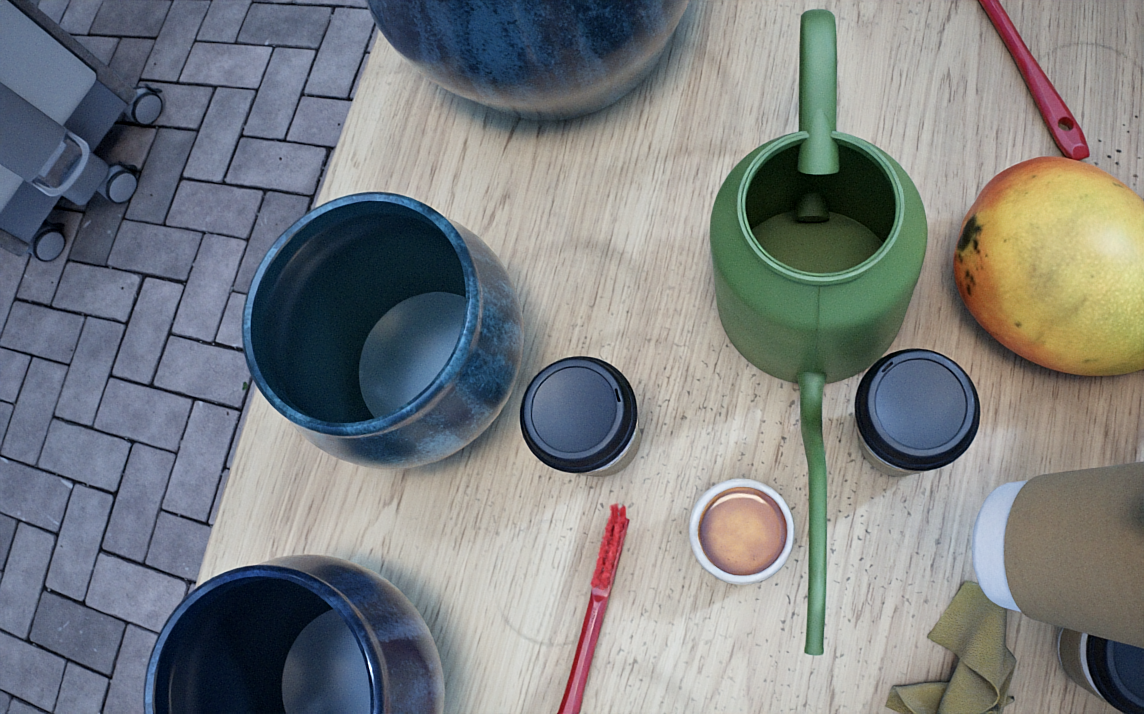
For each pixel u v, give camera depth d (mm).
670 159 660
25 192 1690
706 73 672
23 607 1646
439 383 504
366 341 662
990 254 506
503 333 544
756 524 540
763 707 551
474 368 526
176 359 1711
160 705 498
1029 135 609
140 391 1711
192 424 1668
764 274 485
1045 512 281
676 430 608
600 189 665
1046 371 567
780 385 601
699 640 570
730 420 602
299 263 582
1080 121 604
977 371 577
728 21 680
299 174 1761
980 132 617
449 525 623
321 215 552
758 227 630
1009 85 621
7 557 1686
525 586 602
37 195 1718
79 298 1801
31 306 1825
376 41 743
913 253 480
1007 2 638
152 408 1695
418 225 603
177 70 1905
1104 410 553
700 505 535
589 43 551
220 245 1757
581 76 576
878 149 500
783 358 553
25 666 1613
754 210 603
